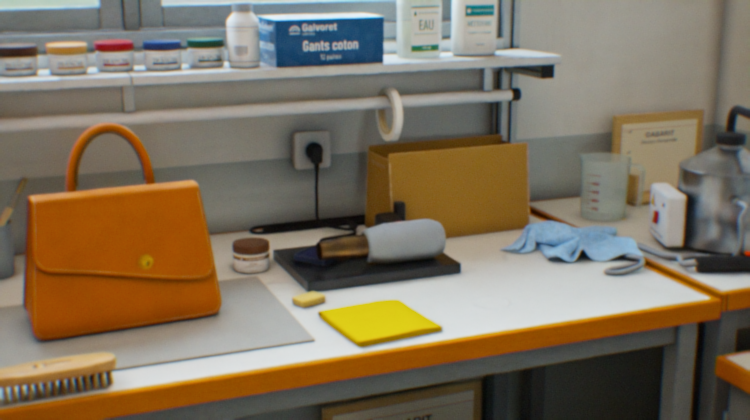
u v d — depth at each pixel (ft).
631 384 8.854
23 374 4.423
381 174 6.871
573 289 5.912
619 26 7.966
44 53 6.439
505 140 7.582
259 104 6.429
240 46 6.203
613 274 6.144
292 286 5.982
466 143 7.342
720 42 8.361
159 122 6.217
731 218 6.411
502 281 6.059
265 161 7.147
